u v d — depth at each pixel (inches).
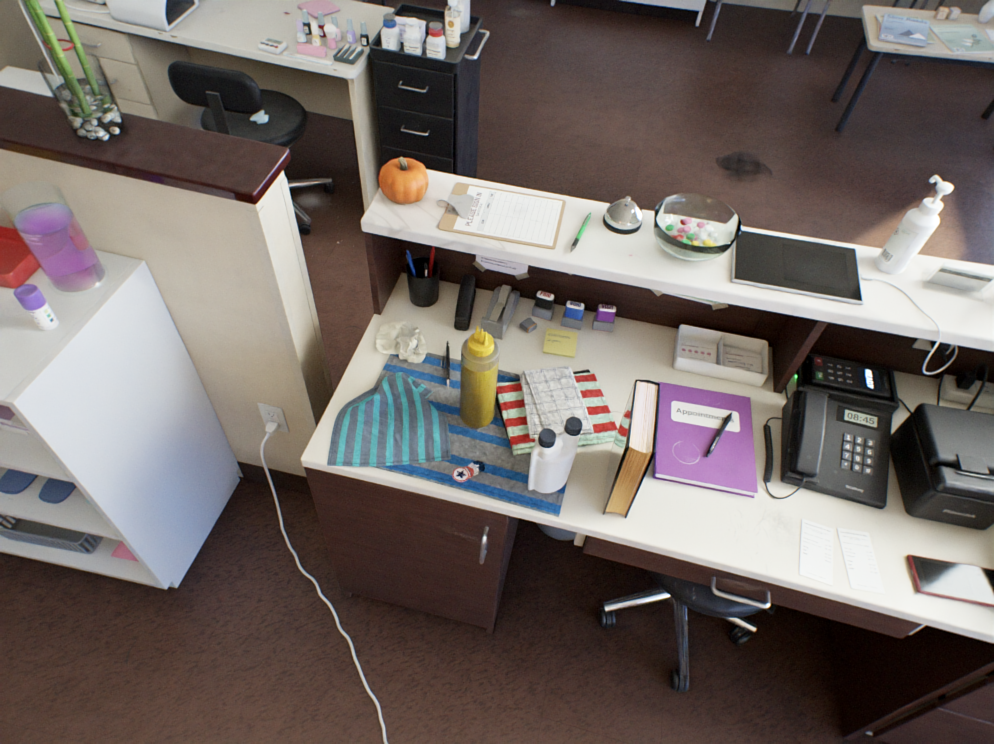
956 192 133.47
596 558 82.26
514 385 59.40
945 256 121.44
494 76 155.13
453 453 55.28
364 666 73.35
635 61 162.29
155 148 52.04
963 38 133.28
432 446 55.55
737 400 59.49
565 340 63.65
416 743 69.15
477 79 107.34
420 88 97.55
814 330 55.10
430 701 71.53
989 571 51.33
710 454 55.63
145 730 69.12
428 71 95.41
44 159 53.04
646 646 76.15
